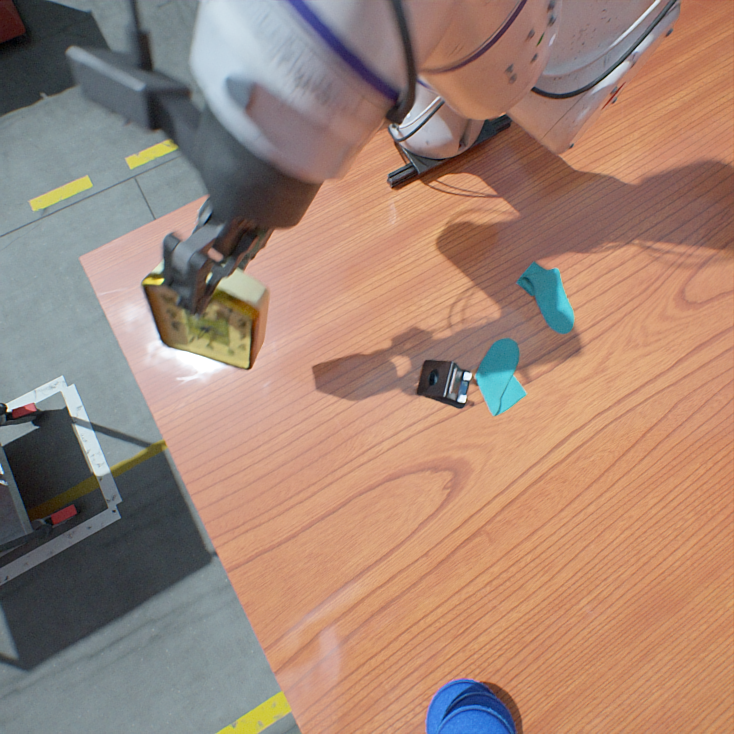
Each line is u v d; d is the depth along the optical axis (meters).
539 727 0.459
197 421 0.516
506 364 0.540
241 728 1.105
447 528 0.499
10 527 1.009
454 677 0.467
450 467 0.514
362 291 0.558
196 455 0.508
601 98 0.333
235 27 0.116
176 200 1.419
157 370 0.528
